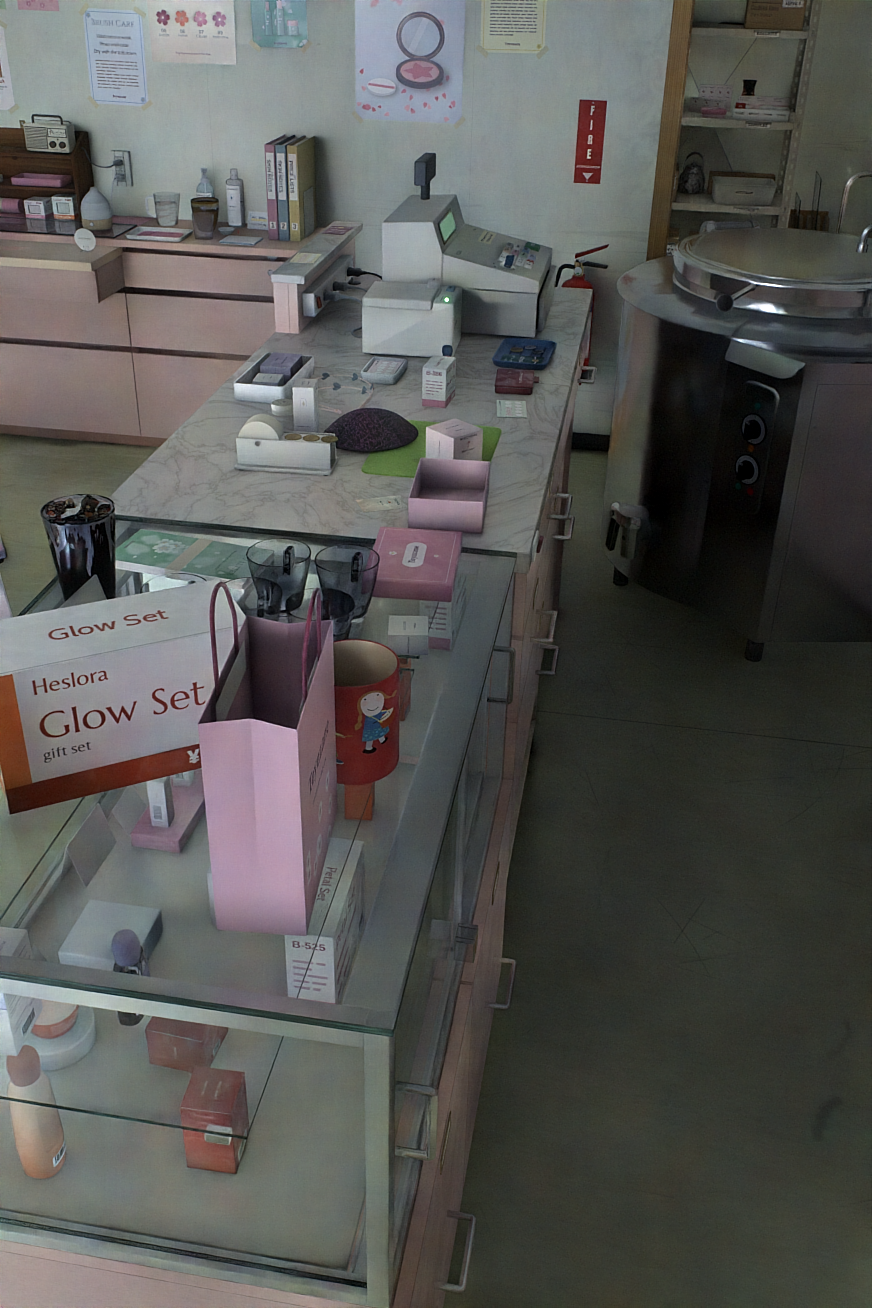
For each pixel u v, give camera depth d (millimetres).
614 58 3929
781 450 2827
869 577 2987
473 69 4016
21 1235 1240
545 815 2698
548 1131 1989
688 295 3047
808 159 6430
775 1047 2149
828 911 2451
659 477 3143
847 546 2941
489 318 2640
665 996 2247
